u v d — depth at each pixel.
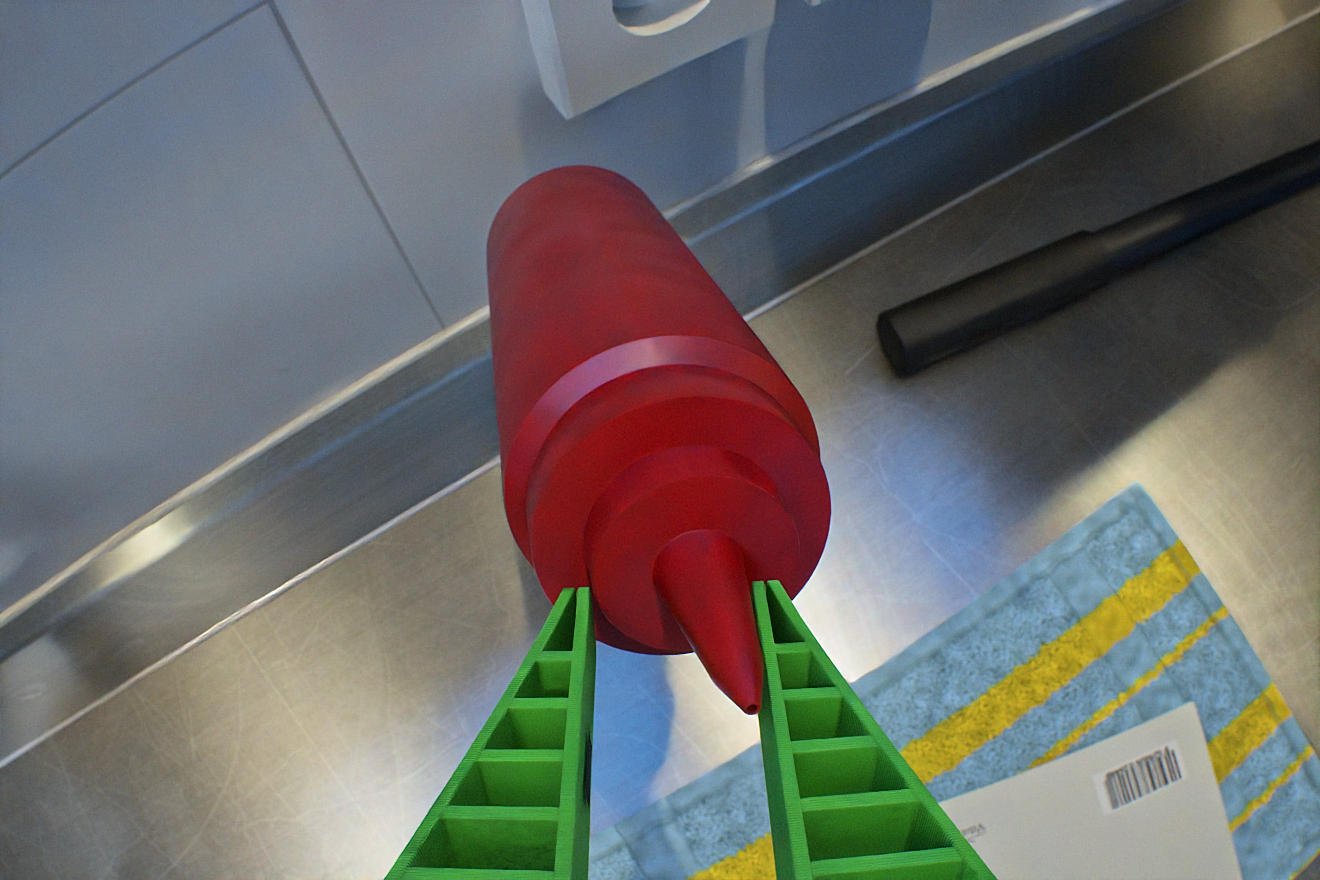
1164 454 0.479
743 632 0.129
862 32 0.390
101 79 0.217
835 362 0.509
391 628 0.475
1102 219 0.531
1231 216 0.504
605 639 0.163
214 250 0.297
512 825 0.108
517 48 0.300
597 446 0.147
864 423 0.497
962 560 0.468
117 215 0.259
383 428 0.414
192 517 0.395
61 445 0.324
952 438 0.491
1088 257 0.489
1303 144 0.547
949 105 0.445
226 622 0.478
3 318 0.259
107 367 0.309
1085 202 0.536
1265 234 0.523
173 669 0.473
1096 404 0.492
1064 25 0.461
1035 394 0.496
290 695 0.465
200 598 0.443
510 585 0.479
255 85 0.252
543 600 0.475
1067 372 0.499
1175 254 0.521
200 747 0.457
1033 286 0.485
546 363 0.167
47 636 0.385
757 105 0.399
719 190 0.432
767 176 0.434
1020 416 0.492
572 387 0.158
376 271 0.357
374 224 0.334
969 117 0.461
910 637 0.457
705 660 0.128
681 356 0.159
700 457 0.147
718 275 0.465
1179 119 0.556
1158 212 0.499
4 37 0.186
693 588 0.137
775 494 0.147
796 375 0.508
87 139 0.230
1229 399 0.487
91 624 0.400
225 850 0.438
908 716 0.440
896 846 0.112
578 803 0.113
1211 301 0.509
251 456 0.401
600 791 0.441
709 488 0.143
